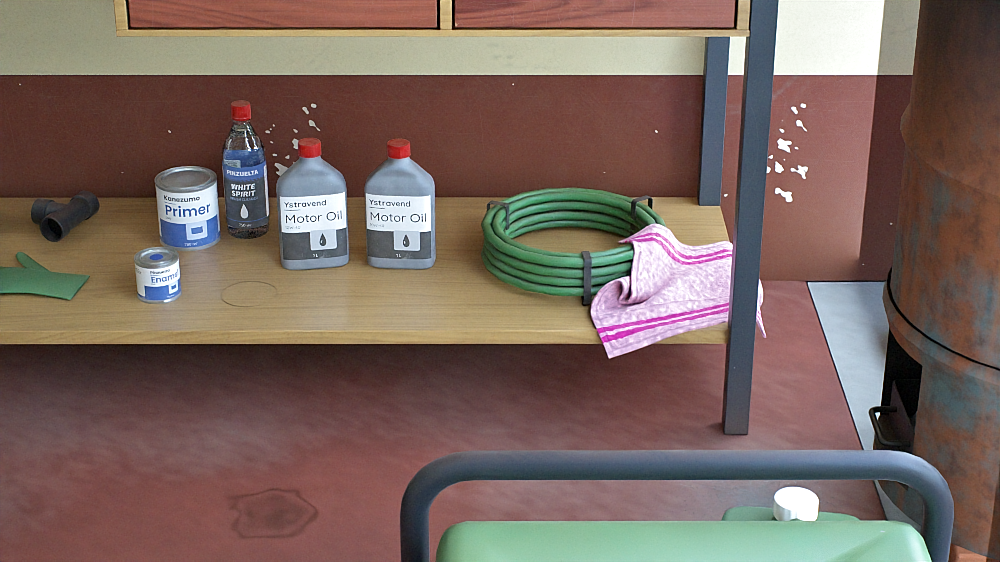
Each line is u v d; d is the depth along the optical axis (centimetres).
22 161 347.5
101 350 333.9
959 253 251.6
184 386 322.4
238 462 300.4
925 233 257.3
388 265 321.1
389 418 312.9
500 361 330.6
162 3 274.7
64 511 287.7
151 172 348.6
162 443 305.6
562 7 275.3
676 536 153.9
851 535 154.1
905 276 264.9
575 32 277.1
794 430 309.7
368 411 314.9
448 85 341.2
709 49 332.1
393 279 318.1
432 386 322.6
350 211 343.1
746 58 280.9
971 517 264.4
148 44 337.4
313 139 314.7
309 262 320.4
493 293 313.5
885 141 346.6
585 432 309.0
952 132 247.4
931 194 254.4
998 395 254.4
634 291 306.8
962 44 242.0
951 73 245.3
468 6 275.2
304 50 338.1
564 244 330.6
